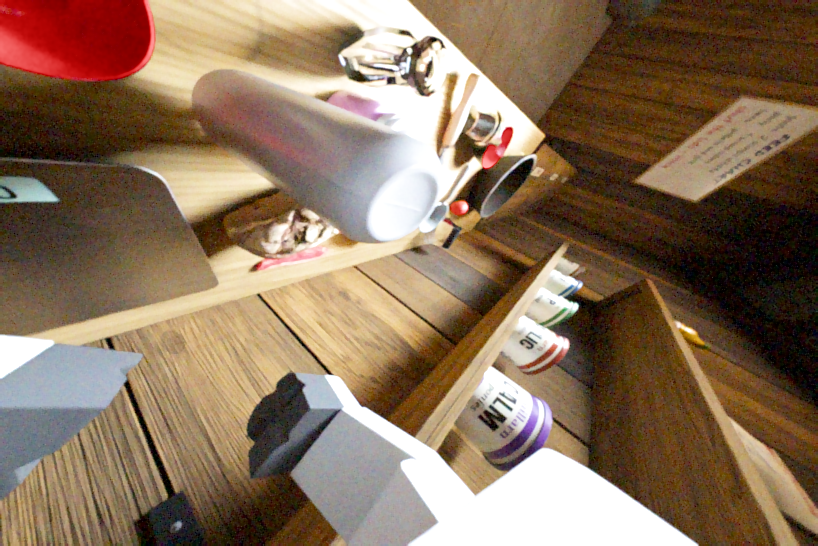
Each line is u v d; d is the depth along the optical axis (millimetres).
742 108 1558
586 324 734
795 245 1654
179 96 185
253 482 242
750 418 586
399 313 521
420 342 469
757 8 1384
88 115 164
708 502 238
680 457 288
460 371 250
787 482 322
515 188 849
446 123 417
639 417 371
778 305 1573
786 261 1765
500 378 296
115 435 242
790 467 489
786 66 1409
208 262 304
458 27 989
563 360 555
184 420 266
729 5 1432
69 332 273
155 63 165
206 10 162
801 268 1703
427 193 129
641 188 2041
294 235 274
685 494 256
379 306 520
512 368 482
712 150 1710
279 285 471
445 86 350
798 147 1502
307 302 467
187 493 223
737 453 257
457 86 365
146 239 236
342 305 489
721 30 1485
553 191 2200
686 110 1707
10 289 198
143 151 196
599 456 363
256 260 376
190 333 347
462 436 344
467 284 717
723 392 647
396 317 508
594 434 403
